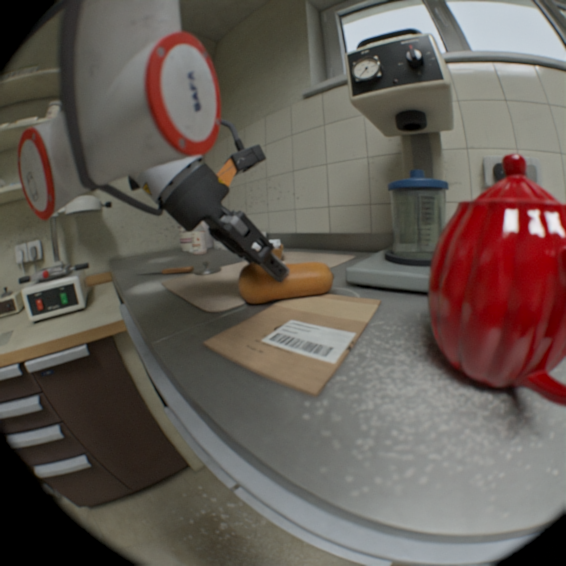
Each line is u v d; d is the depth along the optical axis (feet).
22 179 0.175
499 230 0.283
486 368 0.295
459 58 1.207
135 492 0.879
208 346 0.585
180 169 0.612
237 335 0.653
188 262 2.097
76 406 0.766
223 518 1.034
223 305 0.919
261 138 2.829
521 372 0.241
